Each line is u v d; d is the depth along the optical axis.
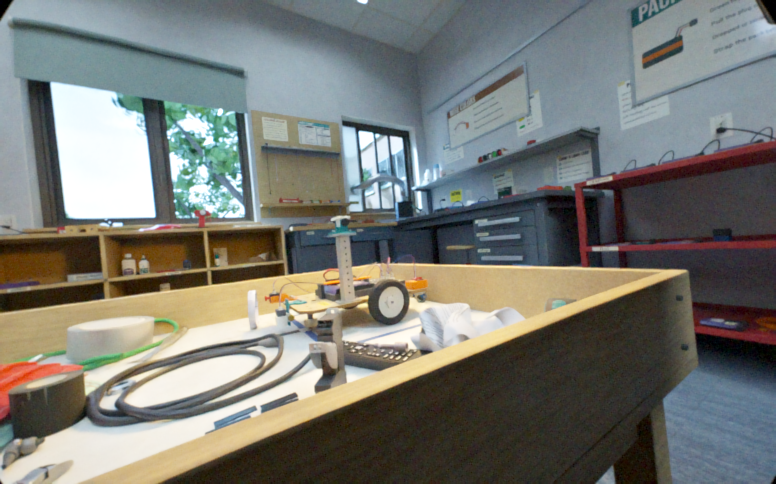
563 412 0.193
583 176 1.953
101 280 1.627
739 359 1.344
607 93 1.808
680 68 1.534
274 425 0.104
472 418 0.149
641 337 0.265
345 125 2.944
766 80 1.308
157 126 2.142
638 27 1.662
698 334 1.559
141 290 1.969
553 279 0.461
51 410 0.287
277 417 0.109
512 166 2.405
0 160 1.687
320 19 2.710
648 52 1.633
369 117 2.971
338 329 0.284
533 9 2.158
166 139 2.190
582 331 0.211
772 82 1.293
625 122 1.741
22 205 1.724
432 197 3.311
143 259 1.841
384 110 3.071
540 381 0.182
